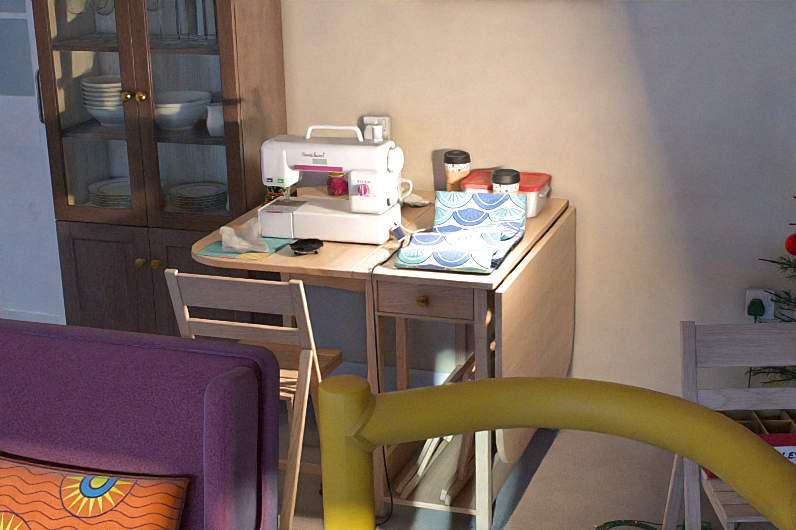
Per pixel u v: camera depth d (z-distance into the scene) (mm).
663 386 4382
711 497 3007
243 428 2148
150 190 4387
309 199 4021
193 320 3669
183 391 2262
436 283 3537
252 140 4305
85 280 4582
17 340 2371
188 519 2289
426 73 4346
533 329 3849
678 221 4206
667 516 3356
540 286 3892
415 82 4368
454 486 3798
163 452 2282
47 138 4464
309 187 4530
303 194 4439
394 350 4682
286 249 3825
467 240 3632
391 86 4400
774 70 3977
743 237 4152
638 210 4239
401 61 4363
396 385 4702
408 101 4395
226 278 3547
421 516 3841
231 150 4242
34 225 4842
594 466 4122
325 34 4426
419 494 3829
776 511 1717
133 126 4338
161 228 4418
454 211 3878
